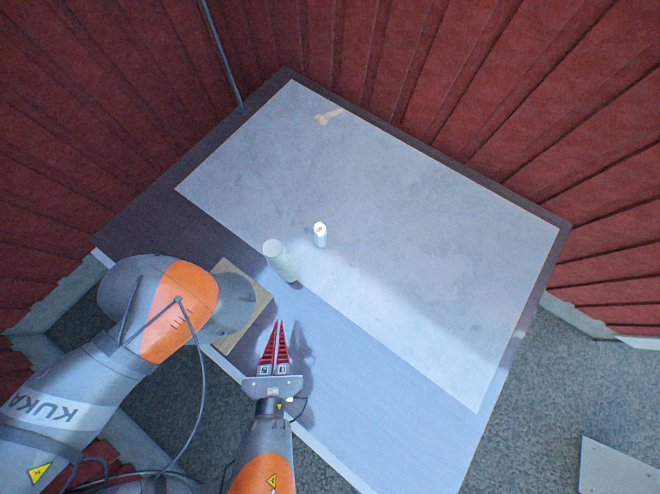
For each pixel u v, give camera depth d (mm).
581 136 811
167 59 1320
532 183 1037
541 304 1723
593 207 970
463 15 744
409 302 876
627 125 727
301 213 983
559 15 637
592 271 1222
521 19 681
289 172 1044
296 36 1146
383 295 883
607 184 878
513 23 696
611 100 711
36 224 1253
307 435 750
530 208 1007
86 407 355
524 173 1023
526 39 706
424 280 902
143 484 356
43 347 1544
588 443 1459
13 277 1320
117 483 1136
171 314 433
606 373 1613
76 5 961
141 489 347
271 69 1422
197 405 1522
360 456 732
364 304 871
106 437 1300
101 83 1151
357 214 985
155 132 1485
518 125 892
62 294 1596
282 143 1092
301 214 982
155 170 1627
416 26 836
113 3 1052
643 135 737
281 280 898
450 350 827
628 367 1626
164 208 985
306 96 1183
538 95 790
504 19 712
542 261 932
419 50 904
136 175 1538
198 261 917
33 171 1129
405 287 893
